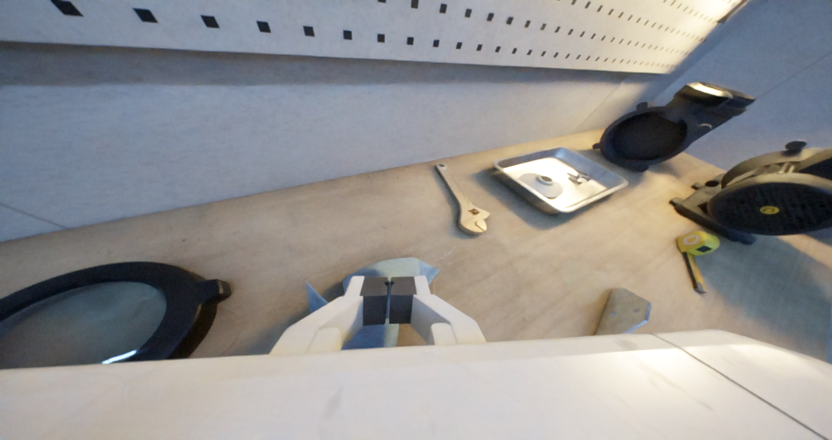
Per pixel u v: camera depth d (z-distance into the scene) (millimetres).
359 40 245
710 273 430
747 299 400
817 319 395
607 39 436
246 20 194
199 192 333
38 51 171
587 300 342
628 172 673
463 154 593
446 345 51
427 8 250
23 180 230
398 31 256
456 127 483
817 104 669
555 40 377
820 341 363
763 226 419
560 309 324
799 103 690
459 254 361
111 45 172
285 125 308
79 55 182
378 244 348
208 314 237
